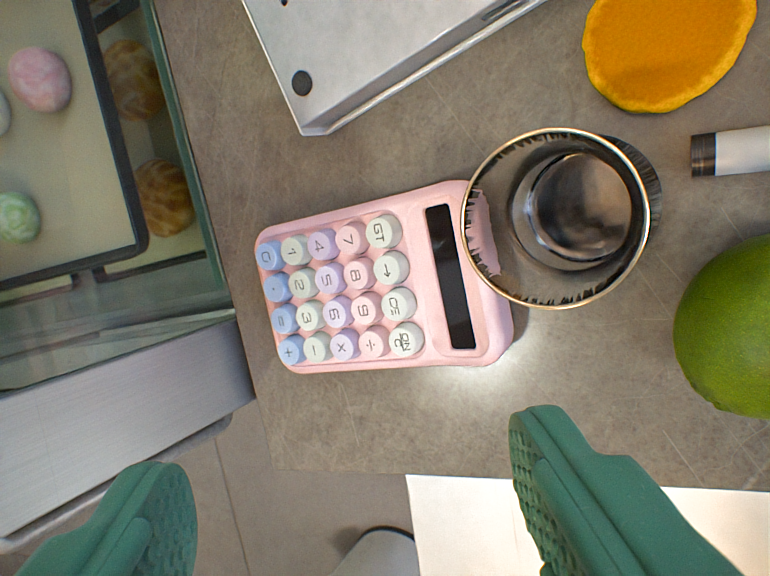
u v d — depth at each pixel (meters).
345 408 0.340
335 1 0.252
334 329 0.313
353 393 0.335
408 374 0.312
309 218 0.309
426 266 0.272
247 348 0.372
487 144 0.264
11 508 0.251
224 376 0.370
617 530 0.077
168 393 0.331
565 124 0.245
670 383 0.245
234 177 0.347
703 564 0.069
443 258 0.267
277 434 0.374
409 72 0.268
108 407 0.298
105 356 0.809
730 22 0.197
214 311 0.677
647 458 0.256
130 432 0.306
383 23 0.245
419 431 0.316
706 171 0.211
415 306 0.283
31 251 0.497
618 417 0.259
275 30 0.270
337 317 0.300
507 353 0.280
